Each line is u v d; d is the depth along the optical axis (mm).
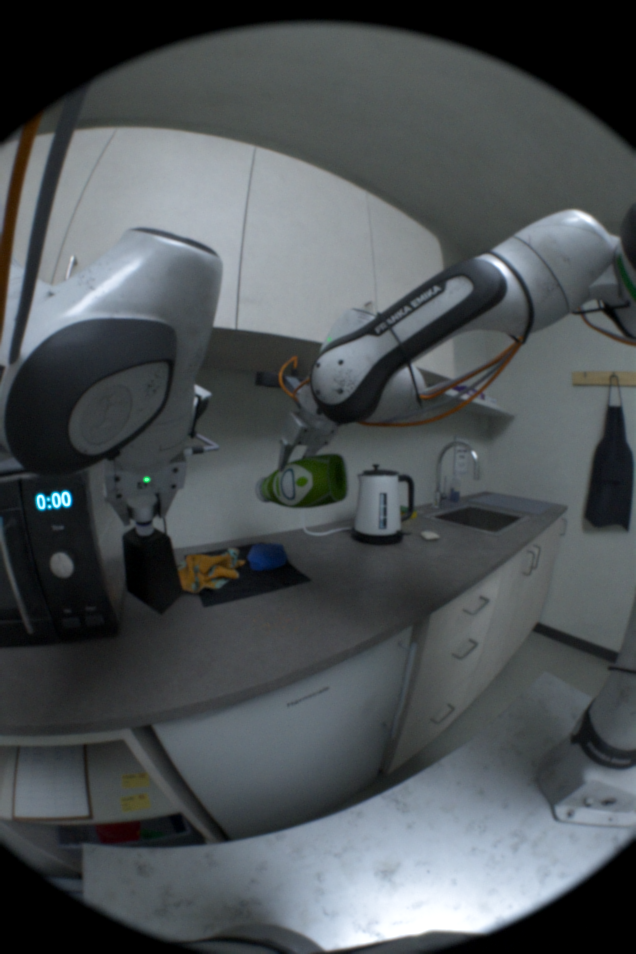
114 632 374
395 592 583
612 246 113
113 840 291
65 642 337
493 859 110
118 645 368
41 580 303
